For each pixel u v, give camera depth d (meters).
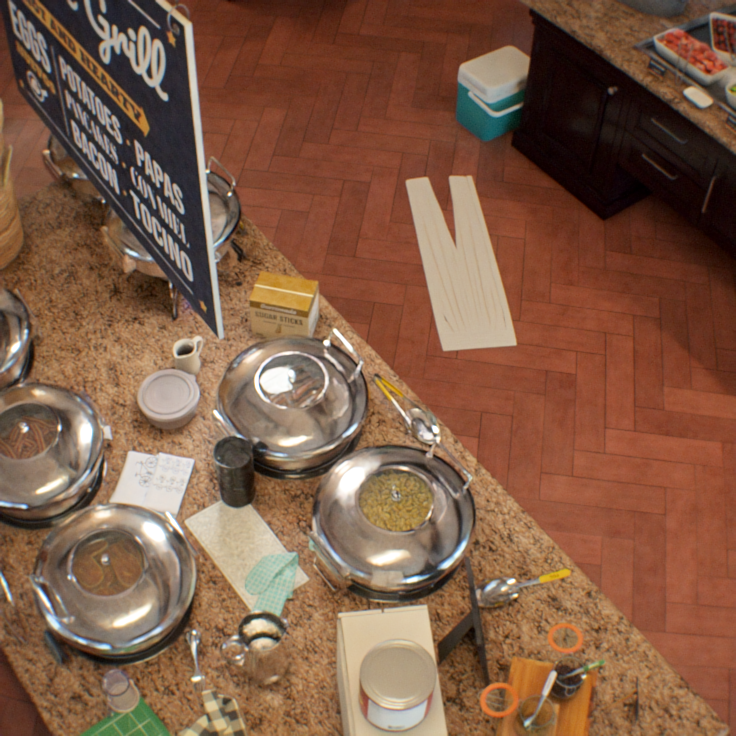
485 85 5.003
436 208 4.929
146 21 1.582
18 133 5.240
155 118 1.750
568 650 2.442
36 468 2.682
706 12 4.517
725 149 4.025
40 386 2.868
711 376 4.354
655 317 4.552
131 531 2.573
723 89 4.151
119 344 3.190
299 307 3.088
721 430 4.179
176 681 2.524
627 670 2.570
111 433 2.985
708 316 4.567
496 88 4.998
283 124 5.294
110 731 2.425
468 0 6.104
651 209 4.988
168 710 2.474
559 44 4.588
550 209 4.956
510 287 4.633
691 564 3.791
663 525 3.897
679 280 4.698
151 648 2.573
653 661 2.585
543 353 4.406
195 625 2.624
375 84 5.527
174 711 2.473
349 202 4.941
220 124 5.287
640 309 4.578
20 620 2.580
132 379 3.108
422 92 5.495
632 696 2.409
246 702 2.498
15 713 3.343
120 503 2.667
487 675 2.453
